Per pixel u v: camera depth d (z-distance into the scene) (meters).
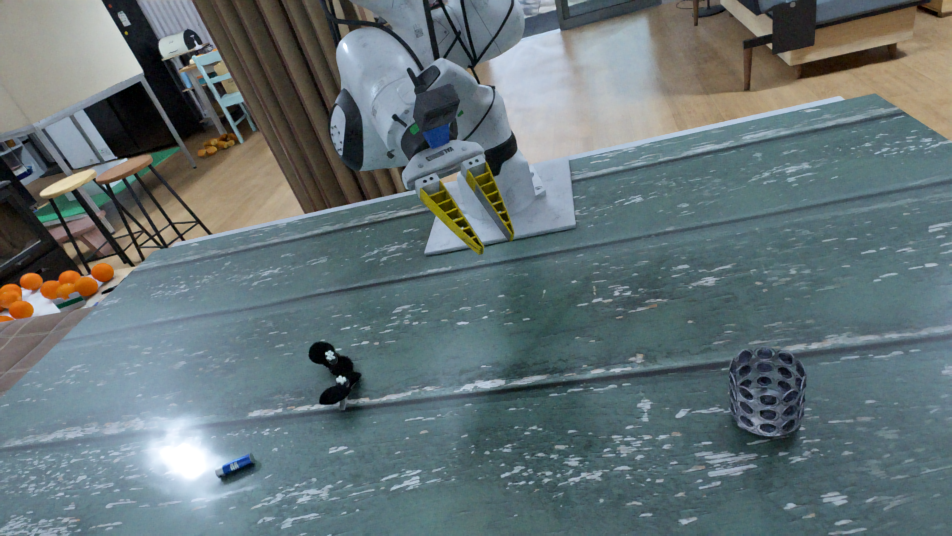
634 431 0.624
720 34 4.103
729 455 0.568
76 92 4.150
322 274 1.143
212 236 1.510
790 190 0.918
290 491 0.694
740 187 0.968
